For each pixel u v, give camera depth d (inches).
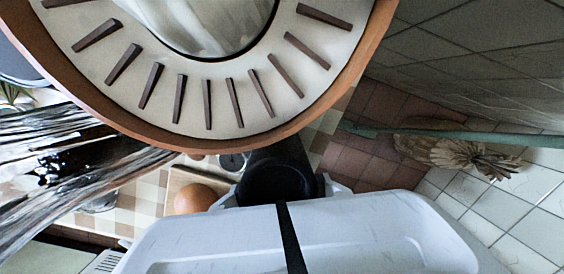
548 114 20.91
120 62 3.16
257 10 2.53
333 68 3.19
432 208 3.81
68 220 12.47
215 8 2.15
